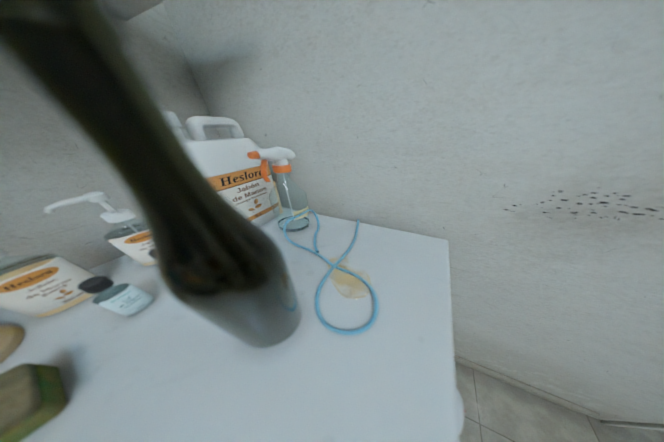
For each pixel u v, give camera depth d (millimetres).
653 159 205
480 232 348
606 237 271
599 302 341
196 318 224
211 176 282
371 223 452
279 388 162
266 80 328
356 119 308
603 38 171
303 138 374
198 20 309
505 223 318
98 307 239
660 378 397
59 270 222
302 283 271
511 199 290
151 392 161
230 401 155
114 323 219
